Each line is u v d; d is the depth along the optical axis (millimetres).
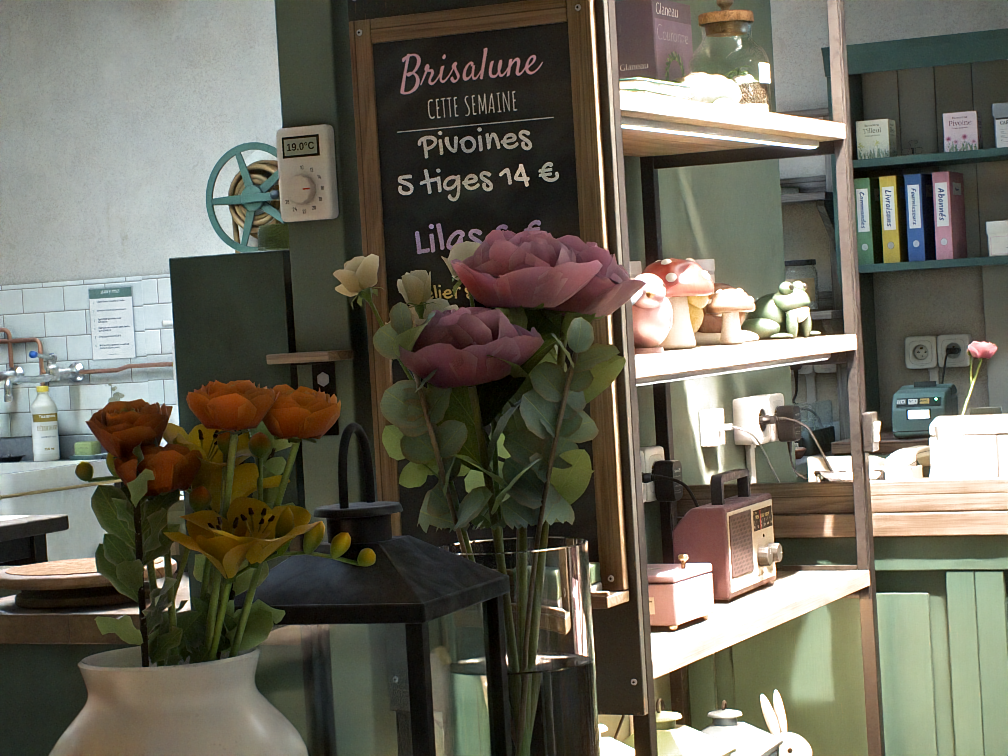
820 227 6425
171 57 7234
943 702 3801
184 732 1277
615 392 2892
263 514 1285
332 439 3058
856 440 3748
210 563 1329
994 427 4039
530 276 1692
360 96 3003
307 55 3046
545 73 2902
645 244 3886
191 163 7224
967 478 3761
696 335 3598
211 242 7208
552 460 1712
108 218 7355
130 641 1303
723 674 3951
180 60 7222
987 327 6220
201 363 3156
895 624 3821
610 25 2899
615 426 2888
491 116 2934
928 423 5961
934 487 3777
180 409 3173
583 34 2875
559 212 2903
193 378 3162
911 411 5971
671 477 3736
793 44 6431
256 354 3121
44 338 7462
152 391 7308
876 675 3762
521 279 1692
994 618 3748
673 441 4021
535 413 1703
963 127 6041
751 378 4380
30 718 3309
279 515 1304
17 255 7501
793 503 3874
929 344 6277
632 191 3904
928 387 6071
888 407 6372
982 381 6265
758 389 4411
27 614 3291
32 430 7355
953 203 6062
